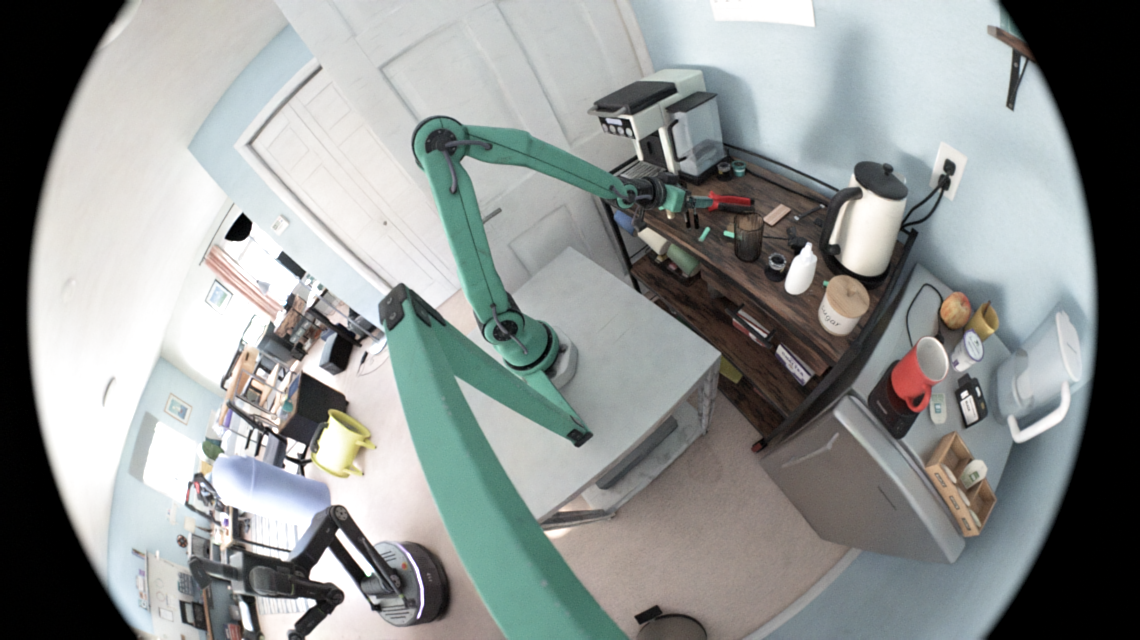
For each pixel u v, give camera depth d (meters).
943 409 0.221
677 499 1.040
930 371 0.241
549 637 0.060
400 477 1.638
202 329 2.531
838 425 0.363
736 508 0.912
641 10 0.631
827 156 0.512
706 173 0.754
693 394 1.273
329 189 1.504
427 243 2.114
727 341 0.885
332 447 1.584
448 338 0.249
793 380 0.718
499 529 0.090
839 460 0.393
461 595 1.054
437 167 0.334
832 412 0.372
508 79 0.736
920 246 0.365
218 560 1.291
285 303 2.949
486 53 0.656
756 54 0.477
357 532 0.968
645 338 0.671
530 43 0.688
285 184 1.315
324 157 1.367
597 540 1.059
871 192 0.301
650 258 1.201
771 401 0.733
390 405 2.064
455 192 0.363
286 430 1.657
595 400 0.636
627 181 0.515
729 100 0.677
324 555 1.428
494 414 0.718
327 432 1.619
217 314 2.660
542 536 0.102
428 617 0.890
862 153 0.408
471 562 0.084
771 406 0.968
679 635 0.556
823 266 0.487
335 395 2.180
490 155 0.362
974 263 0.215
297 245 1.537
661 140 0.732
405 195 1.815
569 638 0.058
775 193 0.646
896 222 0.294
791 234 0.527
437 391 0.142
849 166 0.466
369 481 1.713
